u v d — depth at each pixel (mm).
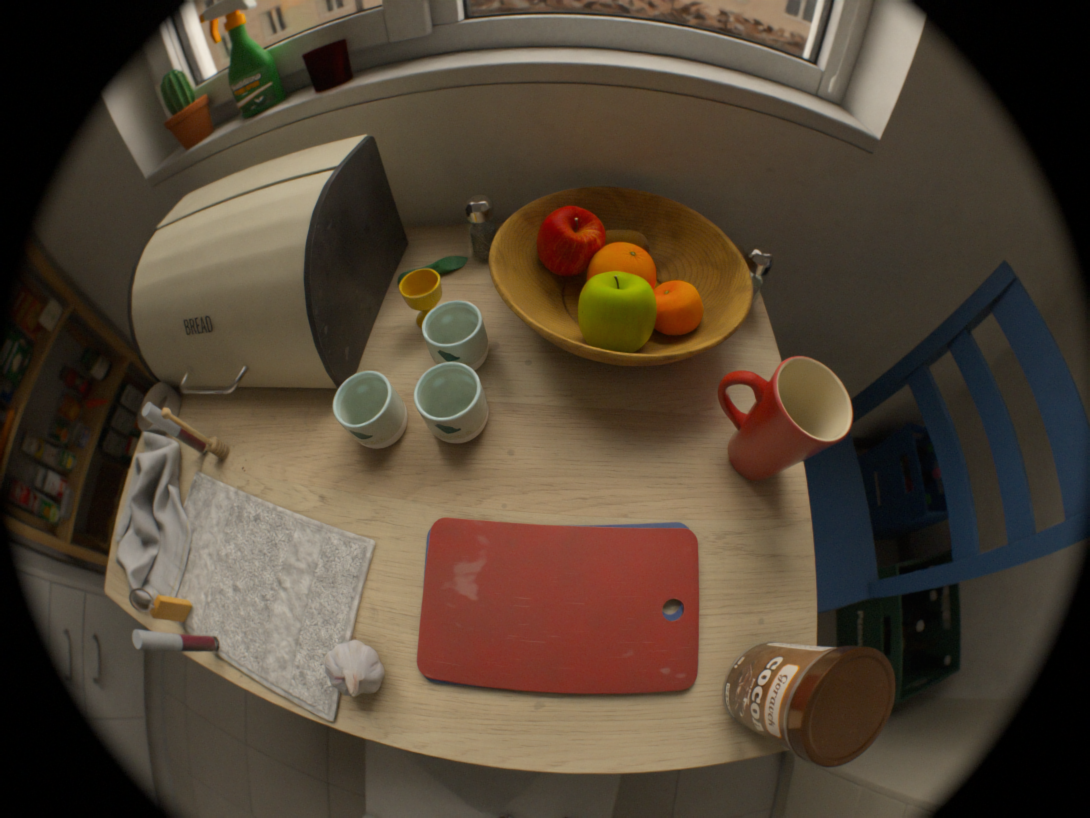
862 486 620
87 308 587
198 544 307
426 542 323
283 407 390
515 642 280
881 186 358
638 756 236
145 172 341
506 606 294
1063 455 178
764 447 287
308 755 706
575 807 394
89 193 306
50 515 480
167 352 343
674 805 665
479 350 378
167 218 329
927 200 340
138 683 567
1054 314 342
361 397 366
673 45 343
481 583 302
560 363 408
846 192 391
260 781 621
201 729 667
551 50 352
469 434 348
